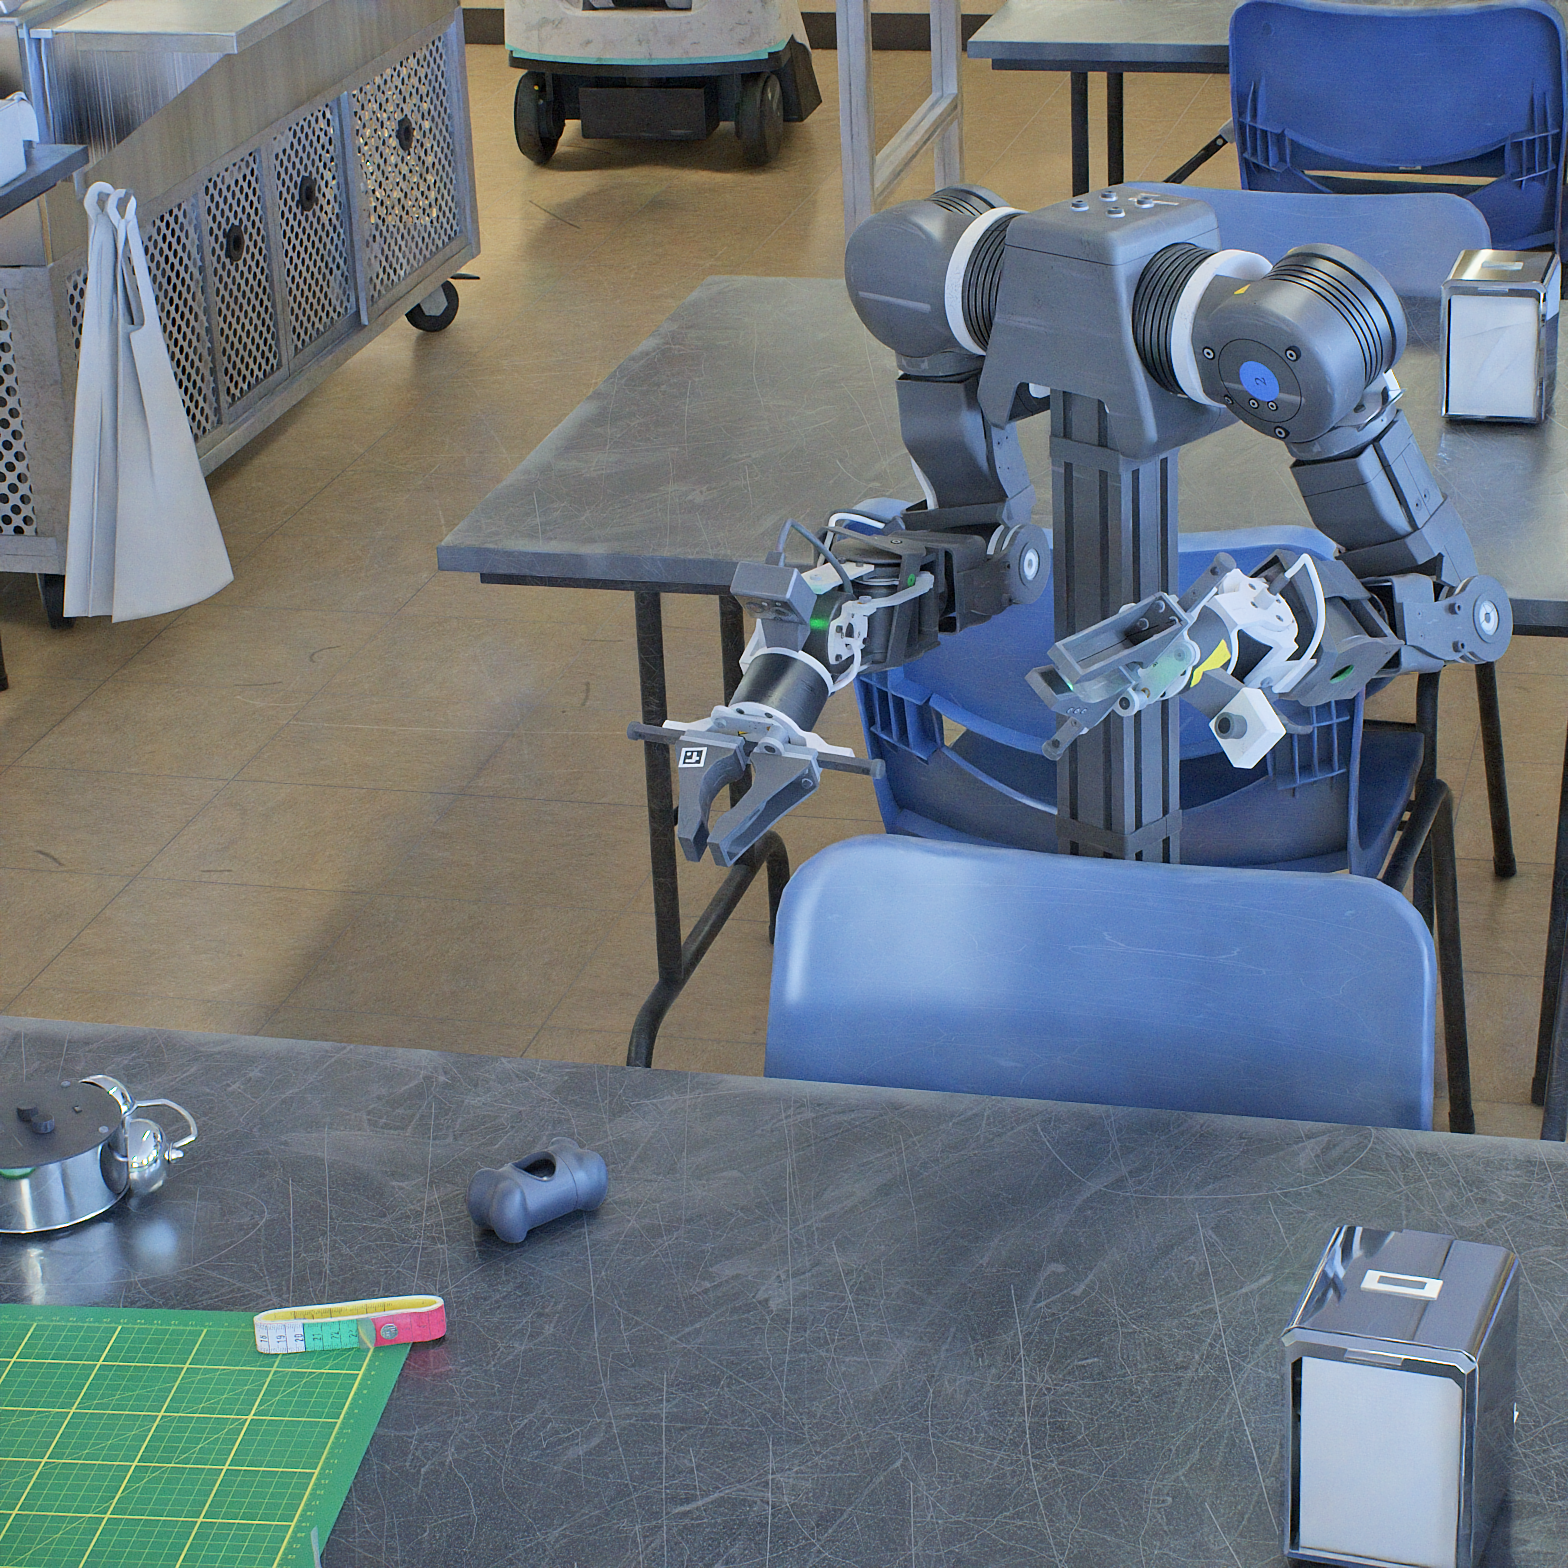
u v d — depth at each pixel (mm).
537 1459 2081
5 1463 2093
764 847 4230
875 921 2613
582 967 4327
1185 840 3378
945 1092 2453
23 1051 2559
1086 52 5272
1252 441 3642
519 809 4748
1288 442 2485
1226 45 5221
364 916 4476
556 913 4463
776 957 2616
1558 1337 2154
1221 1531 1993
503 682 5146
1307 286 2436
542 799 4774
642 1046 3839
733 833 2486
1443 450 3595
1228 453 3612
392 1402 2140
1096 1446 2071
